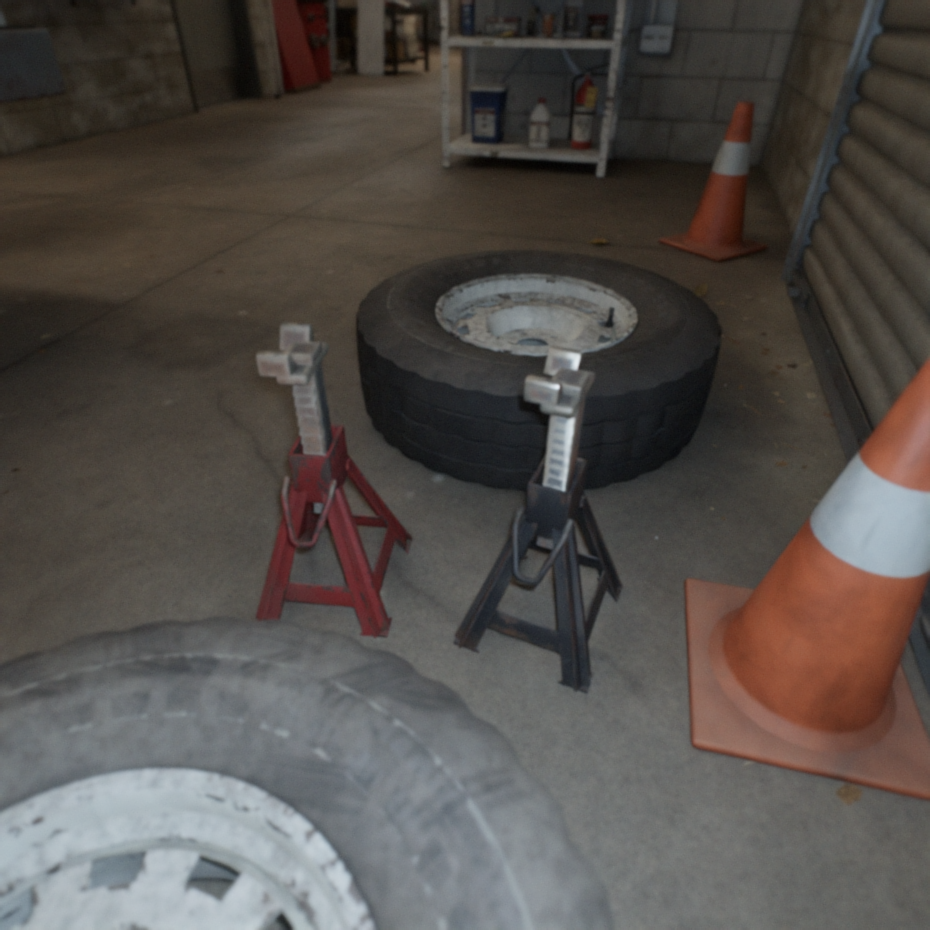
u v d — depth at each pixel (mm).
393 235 2371
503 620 820
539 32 3296
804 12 2918
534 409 993
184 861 485
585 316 1329
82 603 916
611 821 674
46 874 488
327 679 545
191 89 4907
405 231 2413
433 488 1136
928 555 612
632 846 654
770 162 3132
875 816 678
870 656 669
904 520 592
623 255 2192
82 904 459
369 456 1215
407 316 1176
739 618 802
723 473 1175
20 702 525
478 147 3295
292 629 606
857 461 622
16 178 3136
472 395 1005
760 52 3127
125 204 2730
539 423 1011
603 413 1004
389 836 454
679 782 708
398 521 975
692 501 1108
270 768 501
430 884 426
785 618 707
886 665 682
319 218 2556
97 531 1040
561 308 1360
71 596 926
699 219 2198
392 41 7409
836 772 702
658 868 637
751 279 2006
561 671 799
